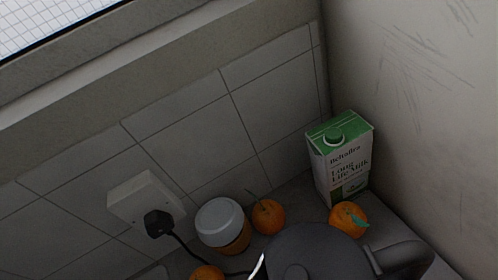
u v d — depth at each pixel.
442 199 0.335
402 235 0.426
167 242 0.504
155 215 0.372
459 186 0.295
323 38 0.395
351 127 0.380
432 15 0.220
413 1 0.229
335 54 0.389
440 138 0.285
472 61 0.209
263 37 0.348
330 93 0.469
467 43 0.205
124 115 0.324
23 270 0.382
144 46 0.315
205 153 0.411
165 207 0.392
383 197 0.491
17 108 0.303
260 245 0.487
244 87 0.371
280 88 0.402
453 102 0.246
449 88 0.242
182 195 0.444
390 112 0.343
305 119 0.472
